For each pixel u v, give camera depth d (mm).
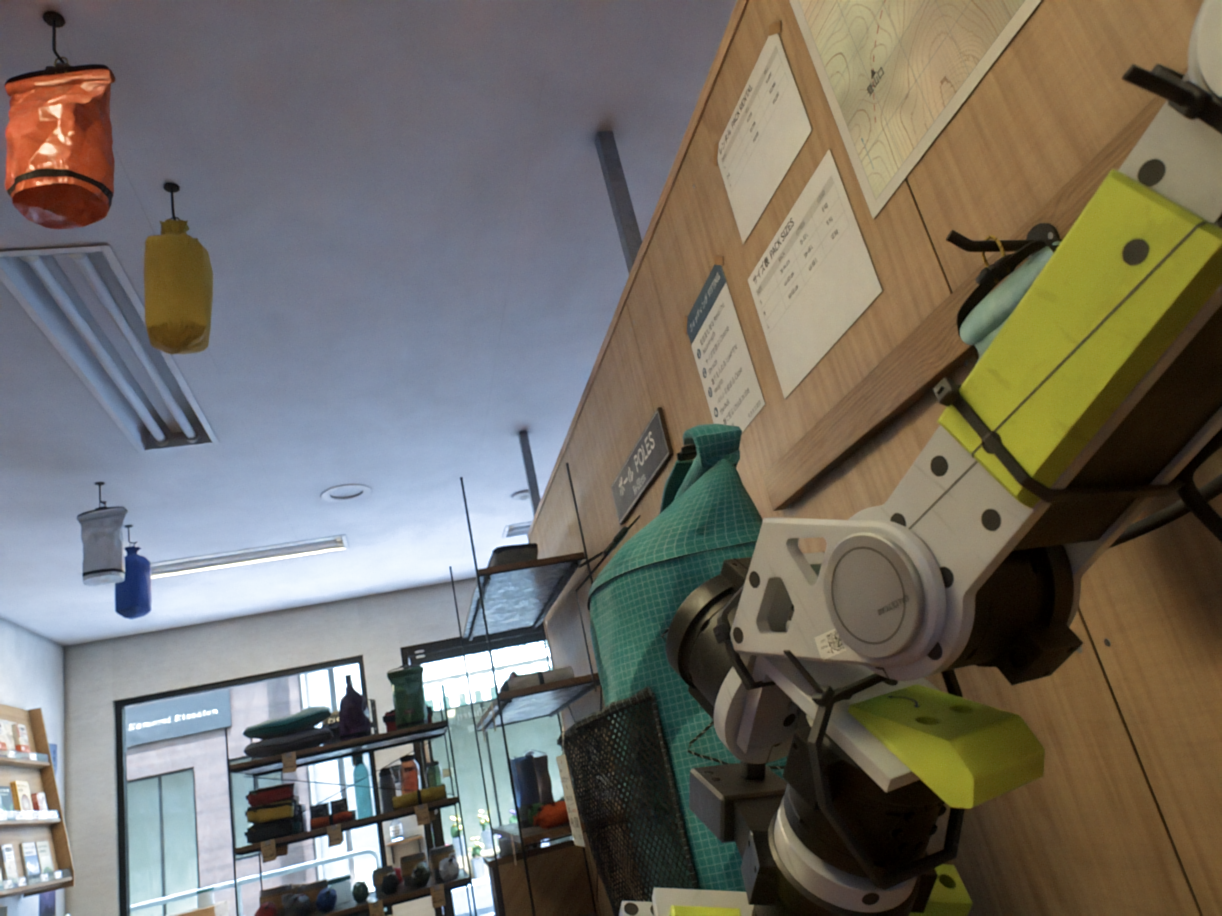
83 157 1426
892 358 980
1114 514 274
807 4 1088
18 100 1487
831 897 328
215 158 1937
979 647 275
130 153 1870
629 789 883
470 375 3219
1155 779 729
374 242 2346
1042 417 234
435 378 3180
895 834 310
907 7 905
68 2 1520
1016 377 241
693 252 1557
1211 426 254
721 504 886
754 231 1314
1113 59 679
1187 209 207
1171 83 189
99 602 4845
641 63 1949
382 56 1775
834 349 1136
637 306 1905
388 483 4089
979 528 257
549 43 1838
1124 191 214
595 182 2312
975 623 268
